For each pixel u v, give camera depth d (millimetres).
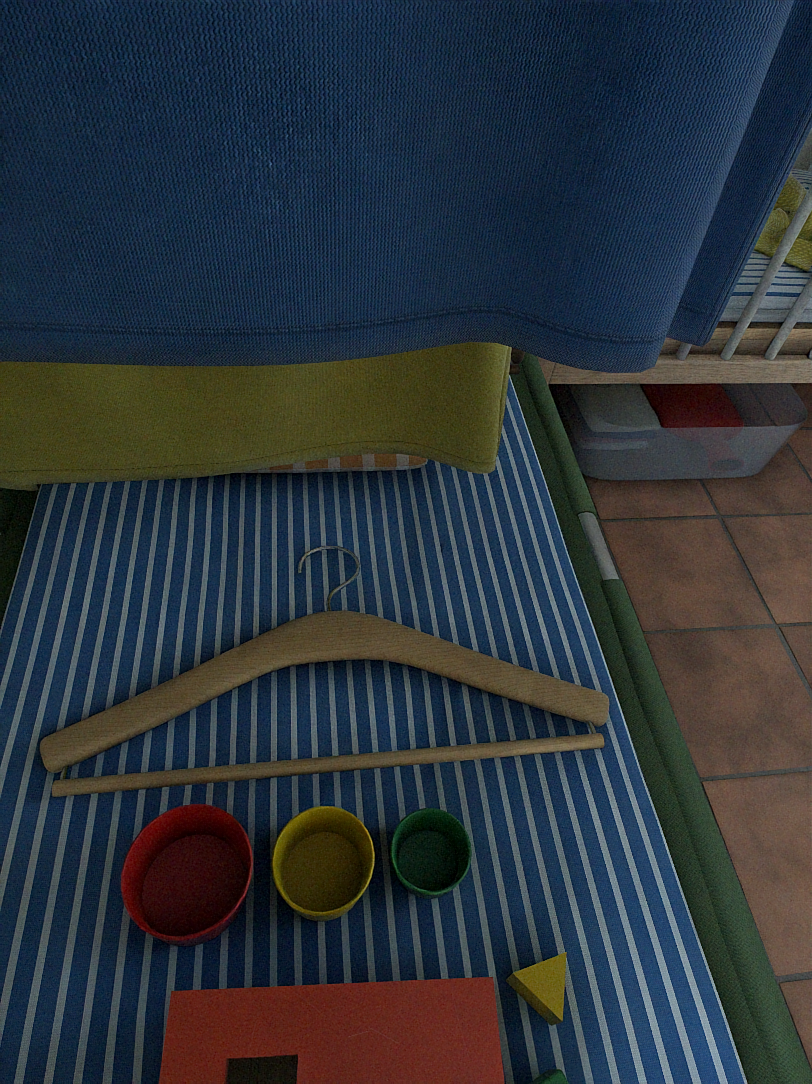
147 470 567
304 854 489
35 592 592
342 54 178
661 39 179
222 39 170
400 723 568
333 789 525
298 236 213
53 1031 412
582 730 559
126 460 553
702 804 550
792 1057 448
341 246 219
